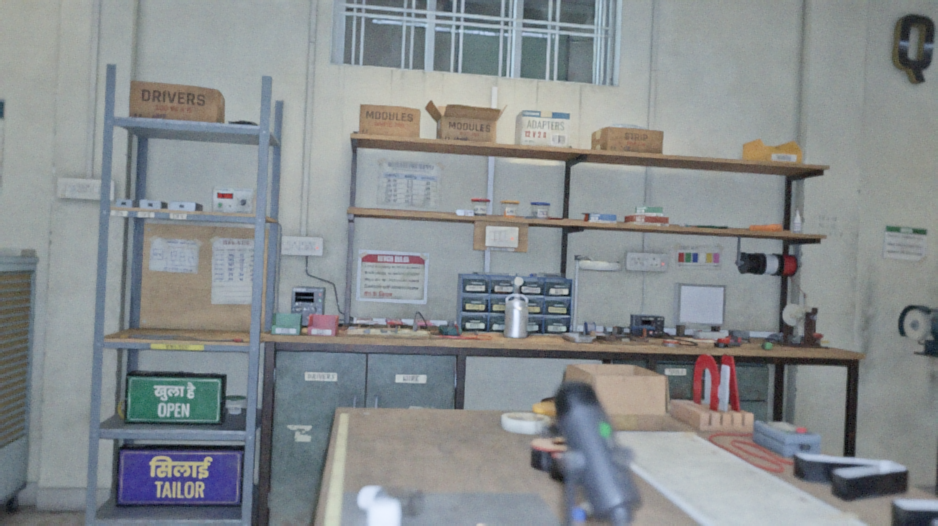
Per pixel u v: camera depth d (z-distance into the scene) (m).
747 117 3.851
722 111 3.833
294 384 2.954
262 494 2.921
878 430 3.954
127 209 2.973
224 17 3.502
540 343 3.038
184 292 3.450
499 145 3.325
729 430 1.722
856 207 3.847
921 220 3.984
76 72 3.339
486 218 3.318
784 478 1.338
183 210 3.003
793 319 3.508
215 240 3.467
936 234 3.996
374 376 2.996
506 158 3.683
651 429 1.696
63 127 3.333
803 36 3.878
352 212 3.239
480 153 3.533
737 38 3.843
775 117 3.872
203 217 3.012
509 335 3.204
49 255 3.327
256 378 3.039
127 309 3.447
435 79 3.635
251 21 3.518
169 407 3.091
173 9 3.471
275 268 3.496
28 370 3.299
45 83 3.397
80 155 3.342
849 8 3.839
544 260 3.710
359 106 3.586
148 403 3.080
